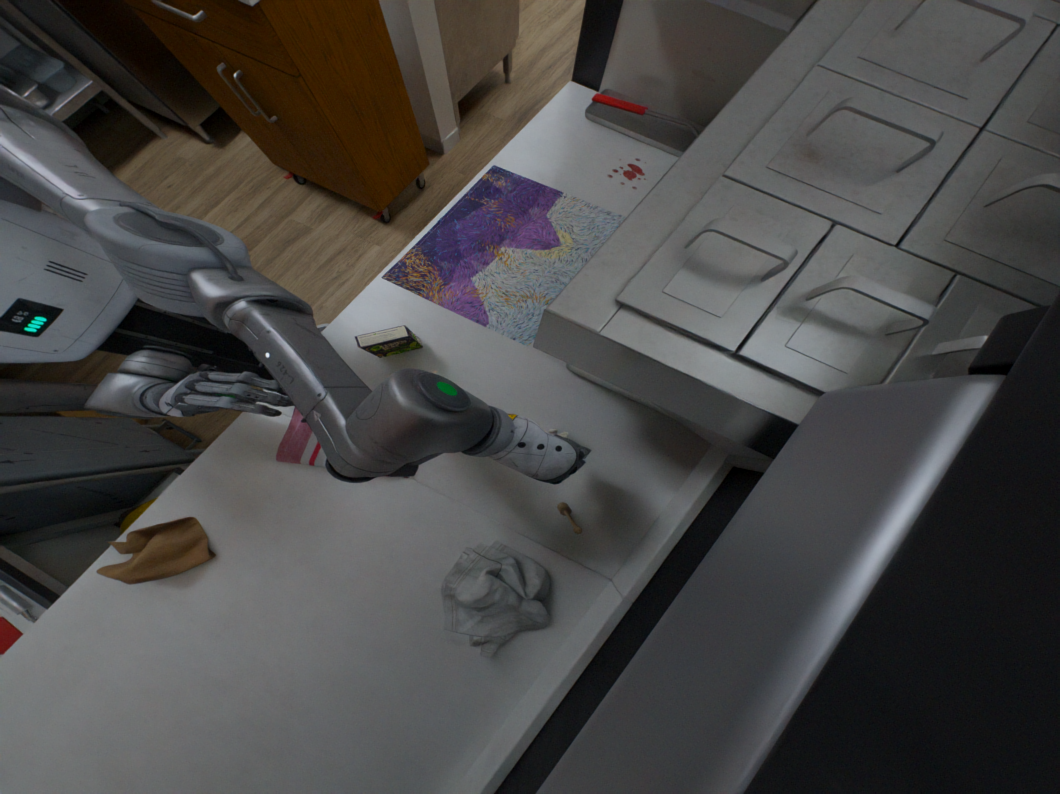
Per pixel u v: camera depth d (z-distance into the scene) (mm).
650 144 573
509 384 511
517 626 442
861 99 210
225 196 1554
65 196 259
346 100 990
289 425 479
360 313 527
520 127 1621
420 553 472
